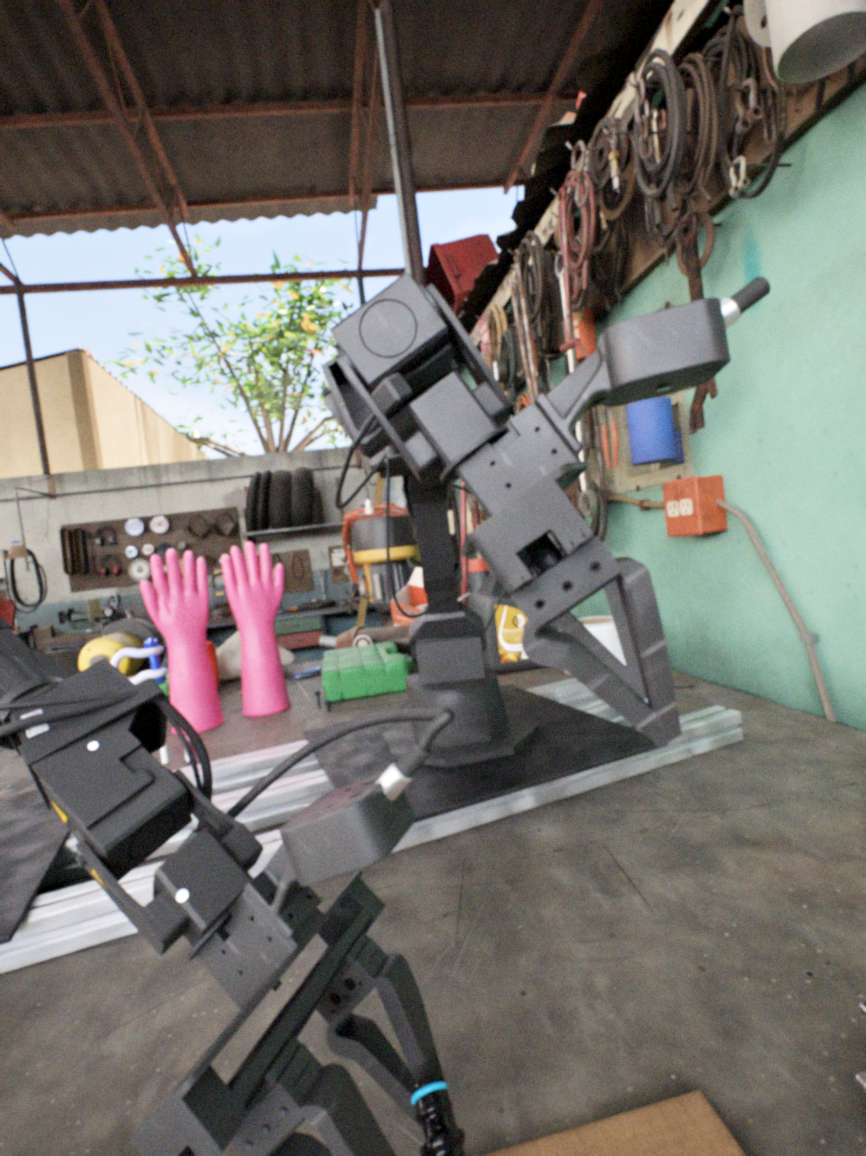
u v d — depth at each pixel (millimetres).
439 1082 251
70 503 5082
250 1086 205
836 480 768
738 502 957
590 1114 295
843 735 733
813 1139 266
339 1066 223
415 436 267
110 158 4492
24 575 5036
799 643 866
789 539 860
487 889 502
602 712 845
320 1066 225
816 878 460
